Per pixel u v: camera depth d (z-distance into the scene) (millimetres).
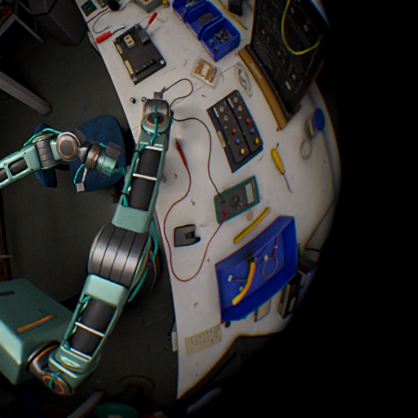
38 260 1795
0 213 2389
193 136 574
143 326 953
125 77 825
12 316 355
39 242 1861
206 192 491
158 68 716
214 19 522
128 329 1010
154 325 905
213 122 530
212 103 548
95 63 2093
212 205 463
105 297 232
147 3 785
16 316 361
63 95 2260
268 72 359
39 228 1917
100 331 217
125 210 300
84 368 181
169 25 739
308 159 187
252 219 341
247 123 408
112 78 869
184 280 430
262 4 232
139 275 227
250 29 448
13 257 2023
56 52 2609
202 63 591
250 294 220
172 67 689
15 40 3652
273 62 304
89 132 1303
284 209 244
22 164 518
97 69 2050
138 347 868
